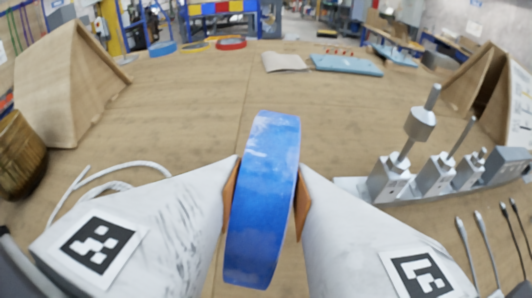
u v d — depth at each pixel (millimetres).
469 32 2240
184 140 386
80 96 386
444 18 2865
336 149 364
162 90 557
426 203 263
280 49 823
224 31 4784
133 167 331
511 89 276
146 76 657
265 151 88
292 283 199
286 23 5670
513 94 278
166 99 513
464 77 433
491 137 391
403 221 246
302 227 67
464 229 201
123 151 363
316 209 60
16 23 750
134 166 333
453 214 237
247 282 85
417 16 3705
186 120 436
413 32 4184
